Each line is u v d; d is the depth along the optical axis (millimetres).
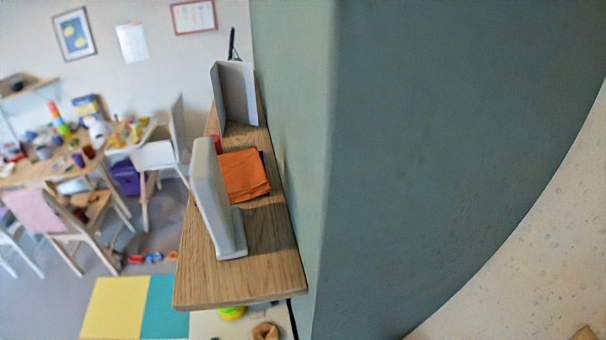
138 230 1711
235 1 1533
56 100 1547
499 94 109
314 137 126
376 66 87
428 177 135
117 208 1507
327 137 103
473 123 117
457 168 137
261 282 235
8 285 1104
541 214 216
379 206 139
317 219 147
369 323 321
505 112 118
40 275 1245
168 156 1487
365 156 113
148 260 1448
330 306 227
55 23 1223
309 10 98
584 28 92
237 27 1649
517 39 90
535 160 163
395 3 74
